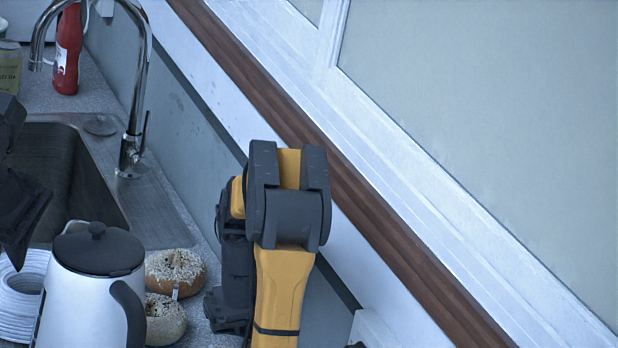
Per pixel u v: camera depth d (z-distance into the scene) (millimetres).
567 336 1180
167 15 2205
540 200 1231
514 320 1236
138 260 1487
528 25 1242
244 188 1446
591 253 1158
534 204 1240
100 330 1477
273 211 1327
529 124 1245
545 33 1216
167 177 2225
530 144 1244
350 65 1606
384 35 1520
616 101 1120
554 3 1202
